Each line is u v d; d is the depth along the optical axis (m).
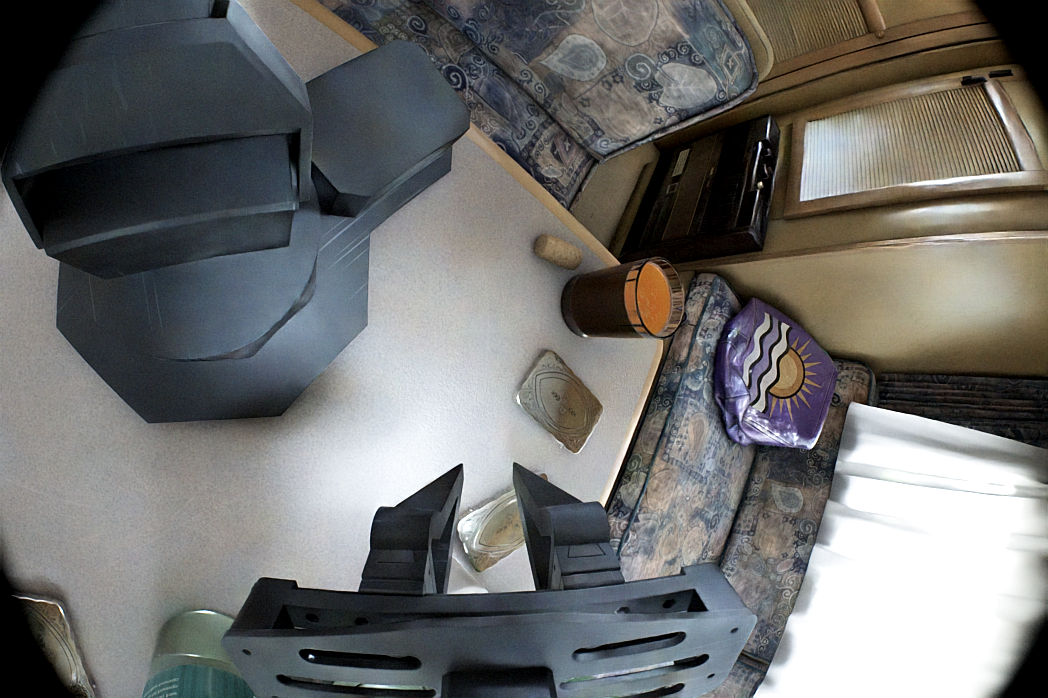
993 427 0.718
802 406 0.953
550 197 0.361
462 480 0.189
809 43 0.939
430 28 0.517
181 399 0.188
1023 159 0.433
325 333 0.240
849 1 0.769
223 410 0.203
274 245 0.156
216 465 0.207
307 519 0.243
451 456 0.309
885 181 0.728
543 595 0.102
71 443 0.149
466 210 0.307
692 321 1.004
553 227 0.361
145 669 0.160
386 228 0.270
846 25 0.816
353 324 0.251
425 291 0.291
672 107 0.552
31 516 0.125
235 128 0.086
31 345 0.131
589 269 0.391
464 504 0.318
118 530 0.165
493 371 0.330
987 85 0.519
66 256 0.077
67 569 0.137
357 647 0.076
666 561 0.928
